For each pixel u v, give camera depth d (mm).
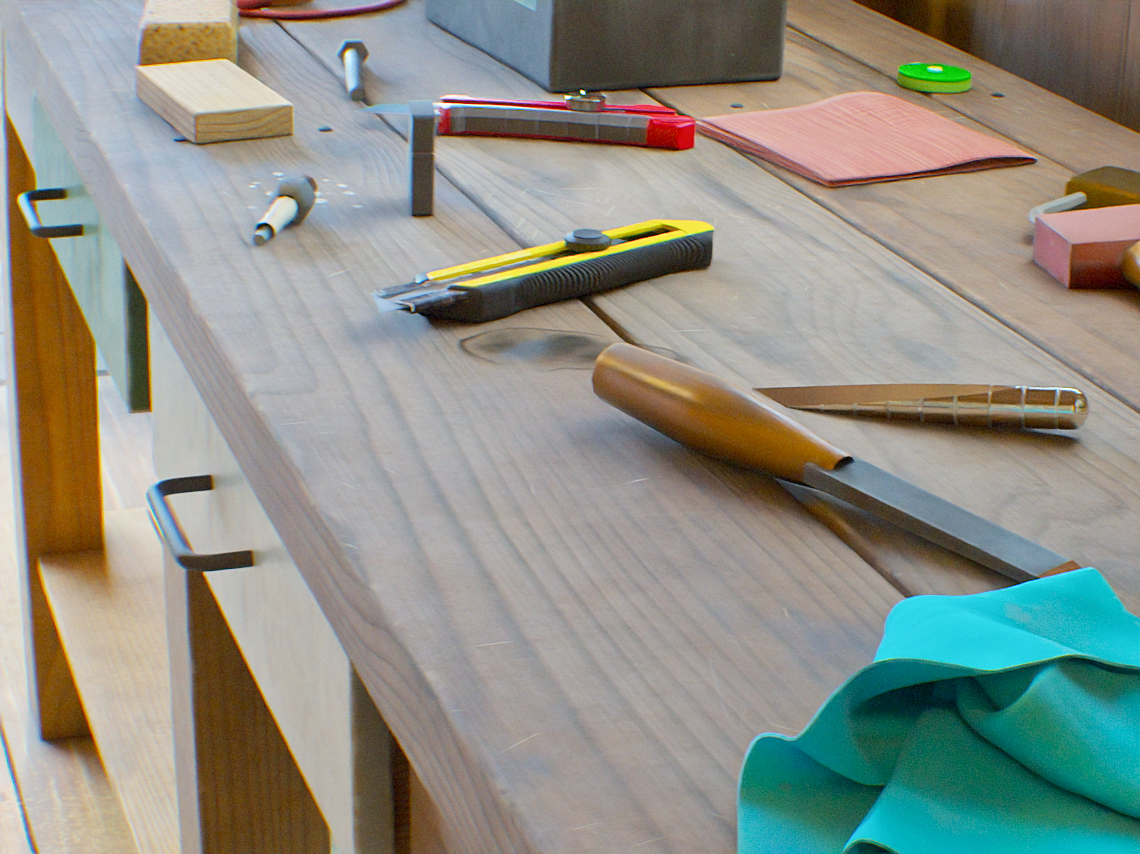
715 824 714
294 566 1061
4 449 3349
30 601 2509
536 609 846
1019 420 1027
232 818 1537
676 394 981
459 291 1124
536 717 771
